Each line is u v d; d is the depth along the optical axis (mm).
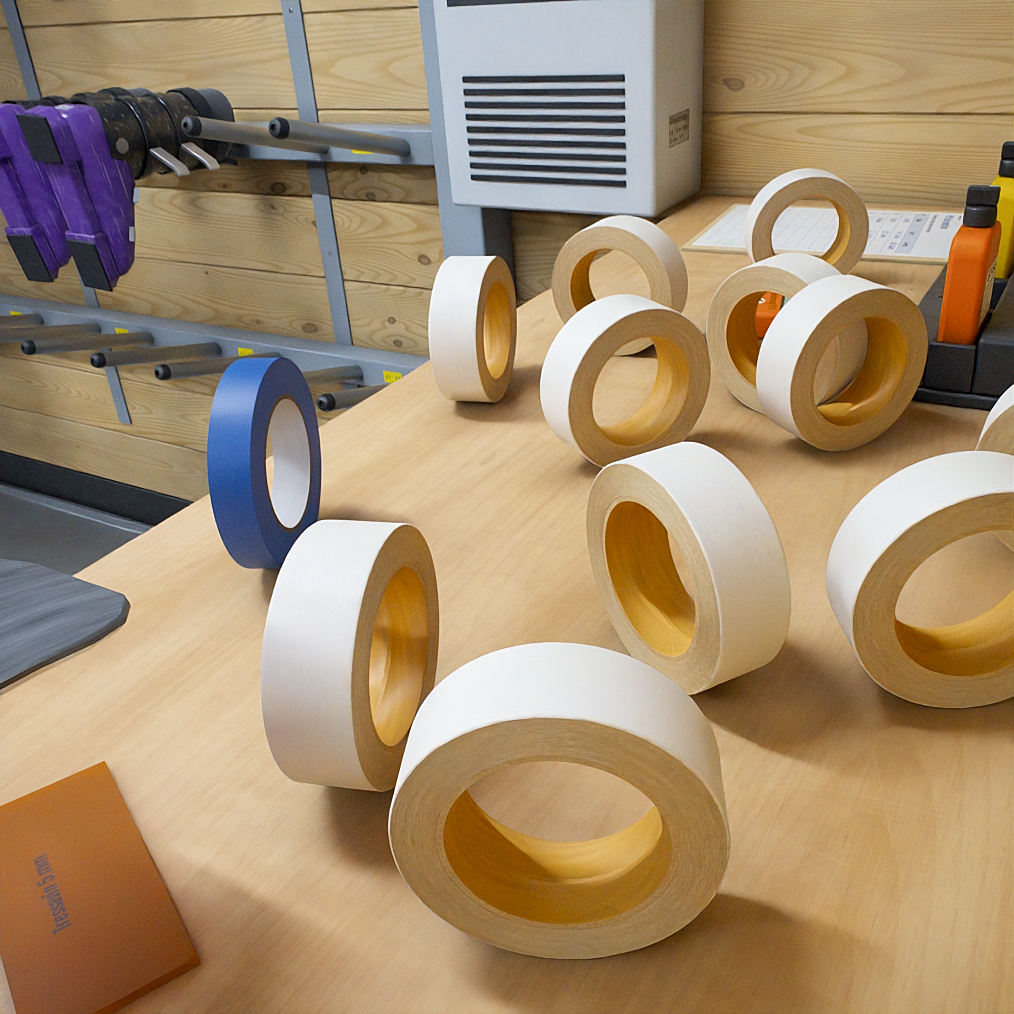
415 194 1689
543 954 362
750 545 429
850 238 979
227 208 1922
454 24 1335
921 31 1213
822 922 369
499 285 805
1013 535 556
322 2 1614
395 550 421
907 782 426
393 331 1848
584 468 703
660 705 327
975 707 464
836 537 460
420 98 1602
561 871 373
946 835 400
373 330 1872
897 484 440
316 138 1404
